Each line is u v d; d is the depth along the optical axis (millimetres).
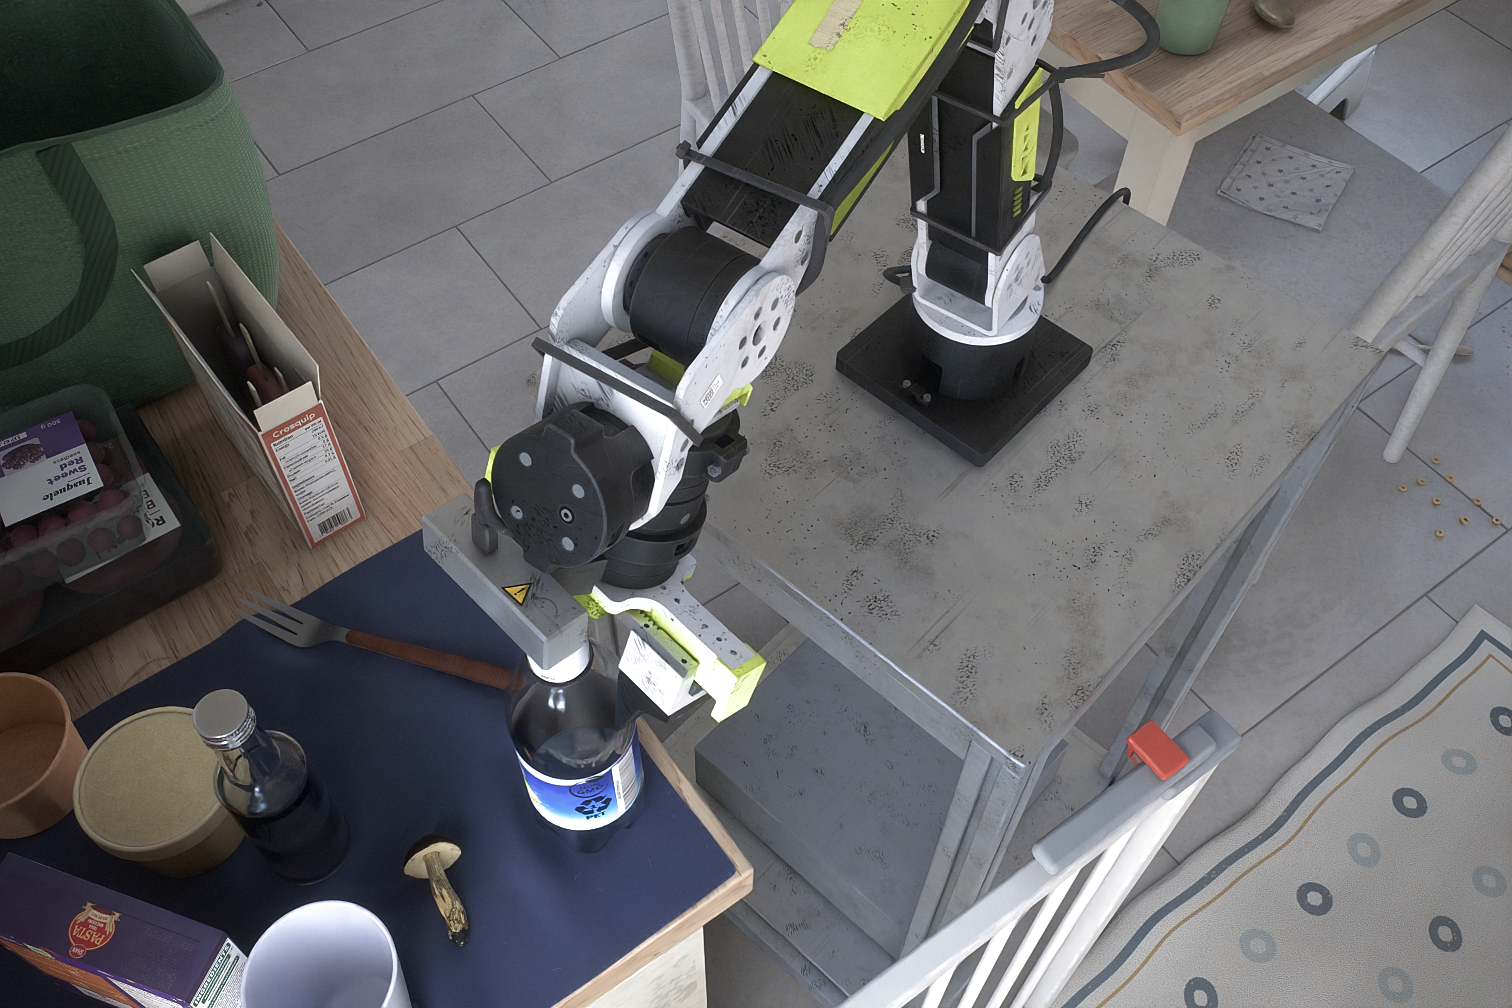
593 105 2653
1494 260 1823
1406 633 2000
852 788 1581
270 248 1019
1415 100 2698
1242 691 1942
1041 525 969
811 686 1656
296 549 986
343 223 2456
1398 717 1910
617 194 2511
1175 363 1058
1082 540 962
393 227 2452
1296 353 1066
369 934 753
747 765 1595
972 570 947
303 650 936
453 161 2555
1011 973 1241
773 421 1020
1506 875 1785
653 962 862
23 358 949
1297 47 1580
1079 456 1005
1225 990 1696
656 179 2536
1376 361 1063
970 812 964
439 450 1039
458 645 942
